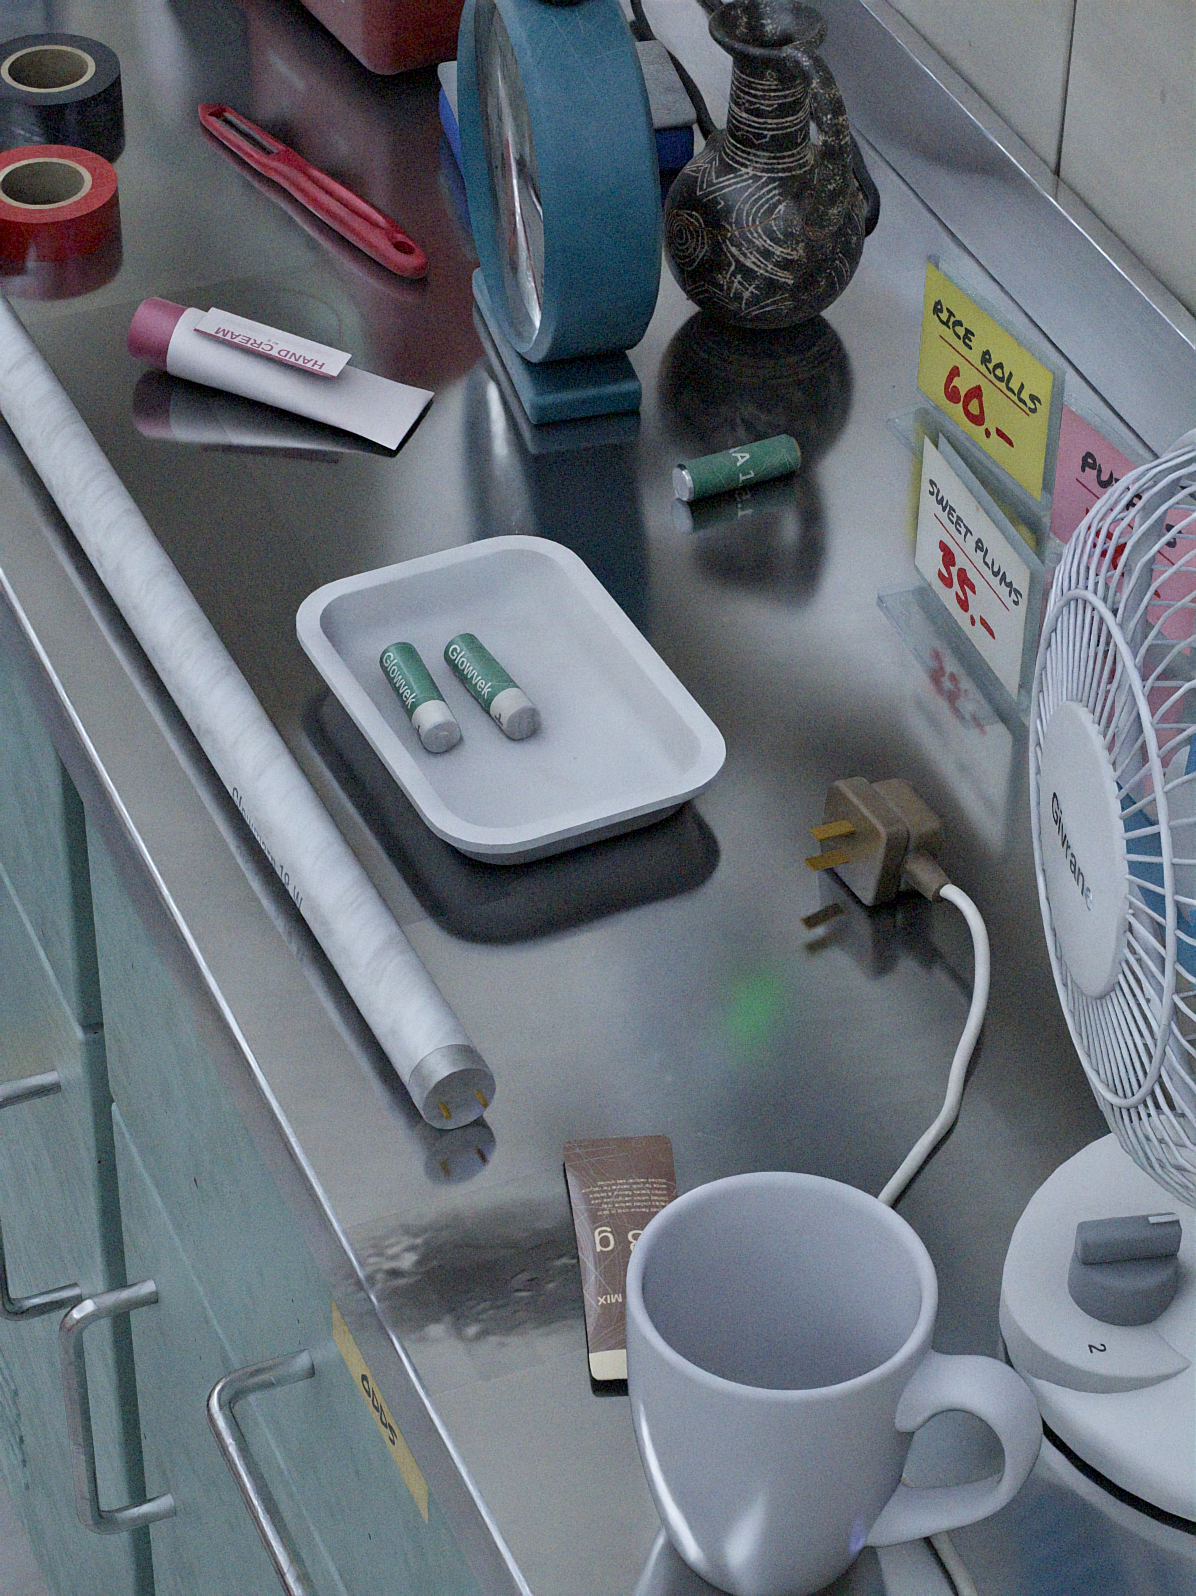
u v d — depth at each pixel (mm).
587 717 1424
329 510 1525
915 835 1339
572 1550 1140
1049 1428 1177
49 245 1651
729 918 1348
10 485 1535
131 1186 1593
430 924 1344
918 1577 1134
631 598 1484
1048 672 1103
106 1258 1703
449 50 1764
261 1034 1302
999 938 1342
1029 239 1615
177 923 1344
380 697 1431
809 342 1617
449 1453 1169
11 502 1526
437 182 1708
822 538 1515
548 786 1394
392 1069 1290
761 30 1568
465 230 1679
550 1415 1179
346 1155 1260
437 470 1546
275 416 1572
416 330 1620
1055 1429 1171
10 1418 2065
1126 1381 1159
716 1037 1303
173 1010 1430
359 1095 1281
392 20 1739
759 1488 1075
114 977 1519
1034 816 1136
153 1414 1675
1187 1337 1167
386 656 1430
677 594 1487
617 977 1325
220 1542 1602
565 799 1389
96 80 1733
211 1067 1393
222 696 1396
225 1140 1401
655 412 1578
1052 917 1123
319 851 1334
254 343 1567
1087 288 1577
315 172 1691
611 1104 1279
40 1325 1908
